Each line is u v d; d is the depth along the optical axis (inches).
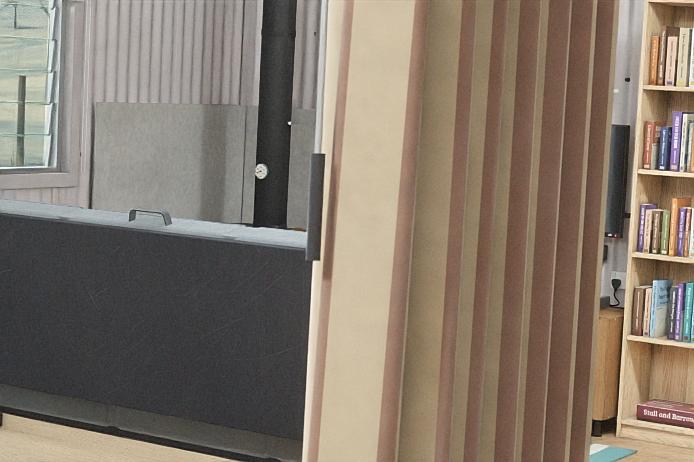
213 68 326.21
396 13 80.88
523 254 89.97
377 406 82.55
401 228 81.57
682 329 277.46
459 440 87.54
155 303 197.99
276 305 188.28
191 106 318.66
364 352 82.70
